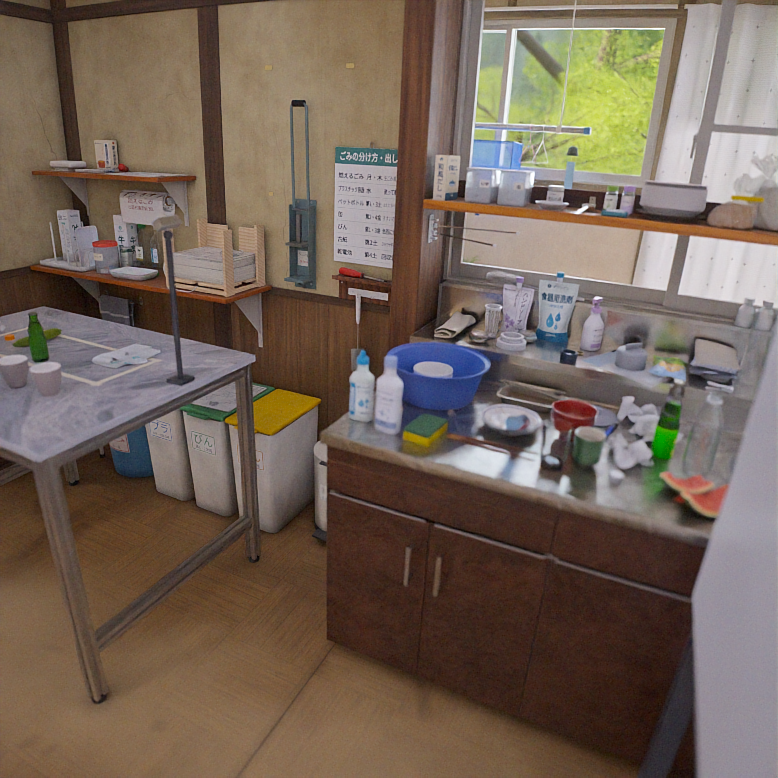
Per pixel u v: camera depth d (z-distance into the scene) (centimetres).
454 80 196.1
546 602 145.4
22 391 164.0
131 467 280.7
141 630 194.8
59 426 145.5
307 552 238.3
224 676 179.8
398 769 154.4
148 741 157.5
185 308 283.5
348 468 158.3
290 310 257.2
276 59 221.2
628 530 129.7
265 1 215.2
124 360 186.6
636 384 173.1
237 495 249.3
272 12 215.5
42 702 166.0
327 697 174.8
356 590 172.5
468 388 169.4
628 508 127.5
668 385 169.2
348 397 259.2
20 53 251.6
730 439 162.5
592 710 150.4
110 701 168.4
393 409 152.7
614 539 131.9
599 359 186.3
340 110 217.3
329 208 232.8
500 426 159.3
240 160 242.9
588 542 135.0
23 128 261.1
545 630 148.3
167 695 171.9
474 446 151.5
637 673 140.9
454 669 166.4
